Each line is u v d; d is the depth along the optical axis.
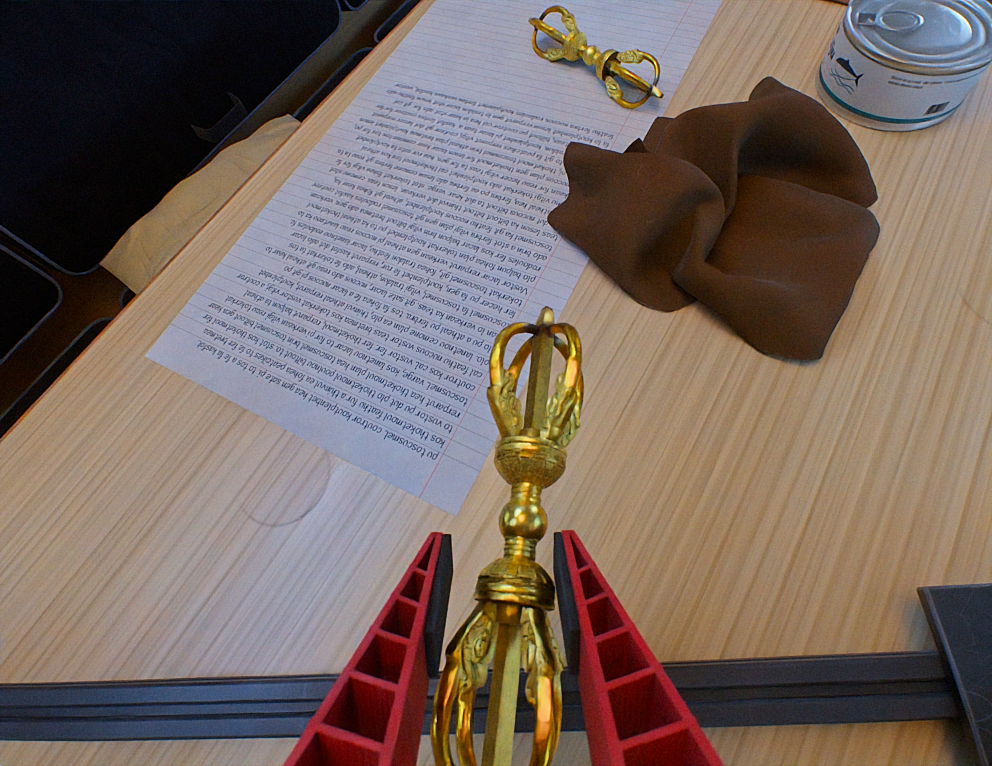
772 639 0.202
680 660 0.203
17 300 0.642
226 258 0.318
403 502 0.242
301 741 0.067
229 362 0.286
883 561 0.208
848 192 0.270
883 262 0.264
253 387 0.277
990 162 0.281
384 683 0.076
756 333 0.244
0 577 0.251
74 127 0.609
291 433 0.264
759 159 0.280
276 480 0.254
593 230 0.268
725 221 0.283
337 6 0.851
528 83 0.351
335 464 0.254
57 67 0.569
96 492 0.264
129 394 0.286
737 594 0.210
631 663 0.086
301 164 0.345
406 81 0.368
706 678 0.182
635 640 0.084
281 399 0.272
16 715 0.207
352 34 0.974
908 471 0.221
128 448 0.272
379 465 0.250
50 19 0.544
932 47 0.271
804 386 0.242
